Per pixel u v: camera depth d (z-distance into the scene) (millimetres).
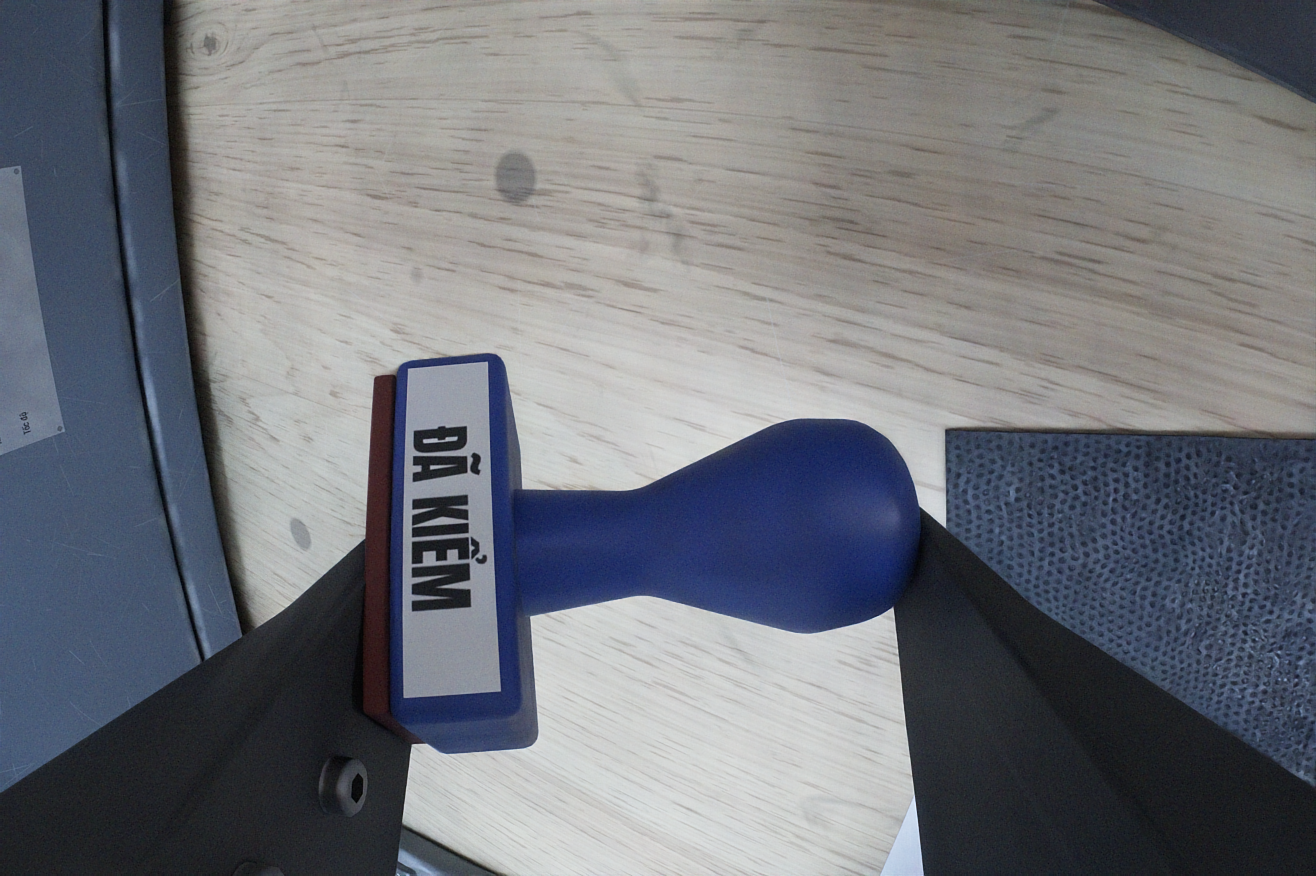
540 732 280
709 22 164
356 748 80
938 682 86
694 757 244
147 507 302
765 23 158
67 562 273
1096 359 147
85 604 283
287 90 239
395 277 241
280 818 63
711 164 176
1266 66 88
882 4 144
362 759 81
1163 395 142
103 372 270
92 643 289
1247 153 119
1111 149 132
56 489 262
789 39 157
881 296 167
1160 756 52
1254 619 143
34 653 265
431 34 203
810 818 228
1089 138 134
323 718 72
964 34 139
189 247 299
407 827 368
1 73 202
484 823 326
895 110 151
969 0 136
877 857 220
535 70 191
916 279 162
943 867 81
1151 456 146
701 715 236
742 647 219
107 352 269
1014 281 151
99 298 260
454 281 228
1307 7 82
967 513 171
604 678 252
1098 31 125
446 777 328
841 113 157
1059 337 150
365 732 82
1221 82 117
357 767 73
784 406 188
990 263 152
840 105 157
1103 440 150
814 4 151
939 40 142
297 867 65
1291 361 126
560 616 253
